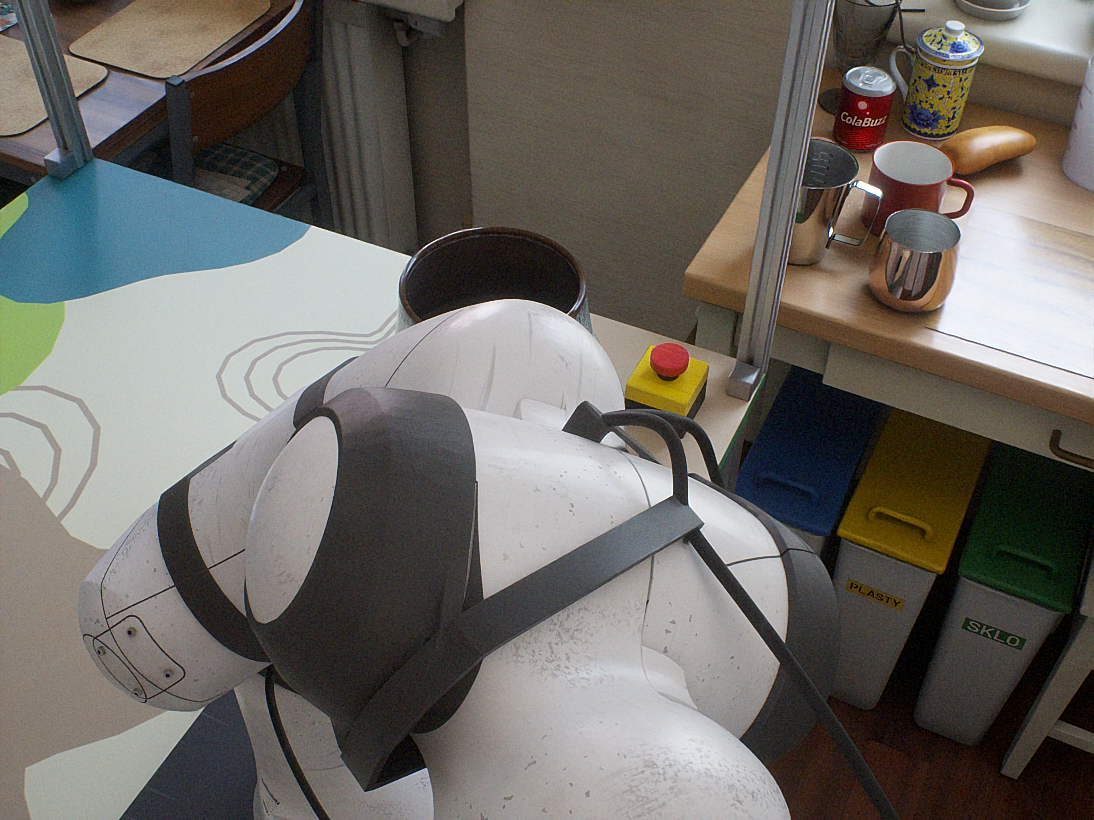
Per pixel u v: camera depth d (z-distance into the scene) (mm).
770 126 1827
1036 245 1429
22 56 1896
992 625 1677
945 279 1302
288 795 841
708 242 1430
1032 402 1286
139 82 1847
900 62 1668
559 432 411
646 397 1253
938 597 2101
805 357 1442
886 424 1813
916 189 1374
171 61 1886
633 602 378
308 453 370
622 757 320
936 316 1337
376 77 2158
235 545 599
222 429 1277
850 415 1824
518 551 360
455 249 1209
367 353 533
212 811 939
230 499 601
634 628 376
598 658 364
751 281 1241
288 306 1418
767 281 1233
